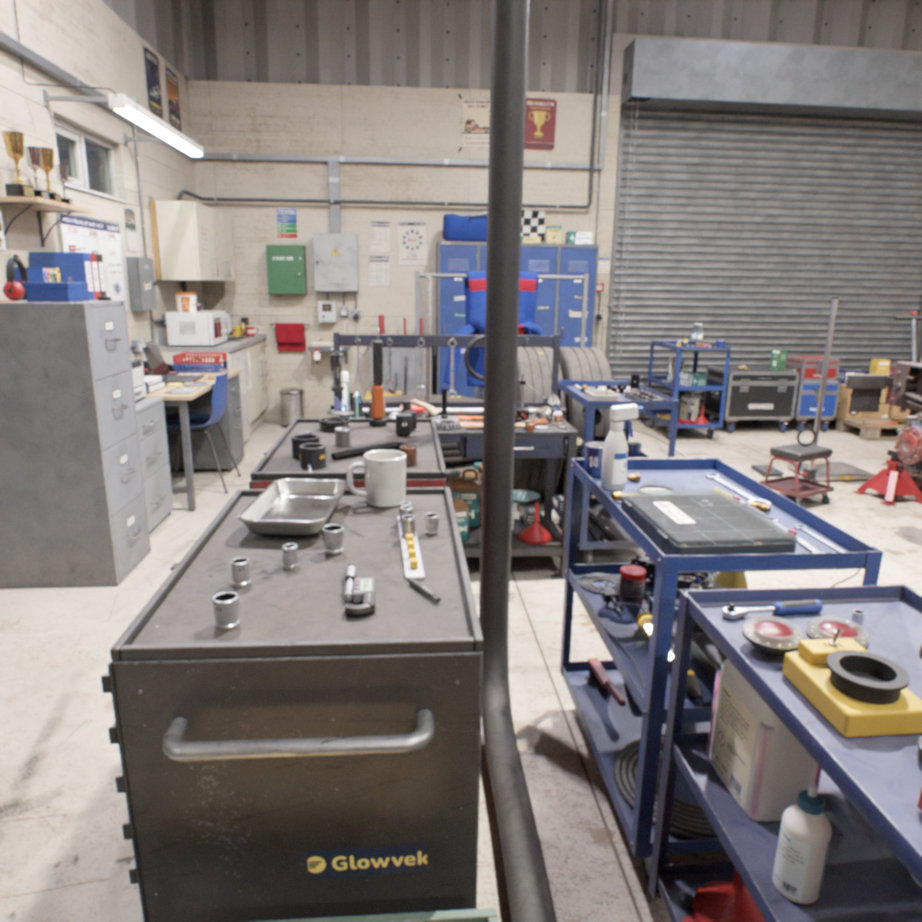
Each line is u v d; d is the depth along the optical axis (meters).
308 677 0.818
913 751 0.928
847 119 7.031
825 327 7.574
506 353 2.014
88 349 3.024
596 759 1.947
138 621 0.856
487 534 2.166
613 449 1.962
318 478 1.537
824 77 6.517
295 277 6.776
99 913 1.593
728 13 6.702
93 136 4.565
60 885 1.665
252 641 0.836
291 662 0.812
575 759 2.151
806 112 6.856
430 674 0.830
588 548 3.518
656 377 7.162
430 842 0.892
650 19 6.683
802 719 0.997
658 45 6.334
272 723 0.830
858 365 7.702
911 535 4.151
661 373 7.558
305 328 7.054
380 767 0.857
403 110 6.616
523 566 3.625
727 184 7.109
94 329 3.074
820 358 7.038
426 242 6.933
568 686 2.282
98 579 3.292
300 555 1.101
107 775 2.045
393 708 0.838
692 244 7.225
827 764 0.882
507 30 1.800
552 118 6.733
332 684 0.823
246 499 1.378
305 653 0.810
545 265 6.652
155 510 4.014
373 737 0.788
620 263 7.225
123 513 3.382
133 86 5.102
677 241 7.213
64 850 1.769
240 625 0.874
